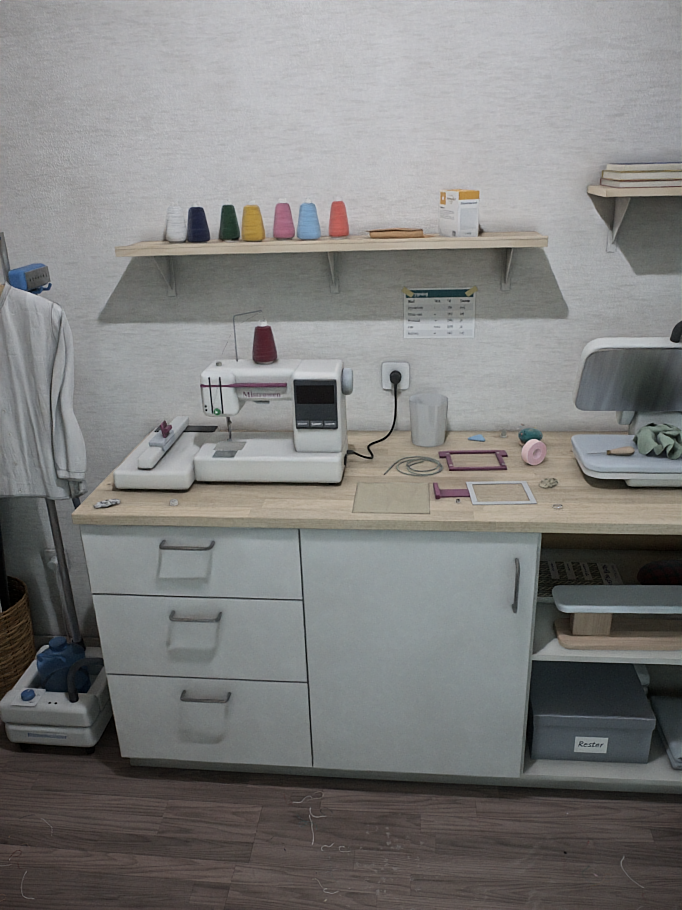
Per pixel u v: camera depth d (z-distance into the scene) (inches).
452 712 79.42
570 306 86.27
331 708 80.92
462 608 74.56
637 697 83.96
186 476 77.74
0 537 103.16
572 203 82.16
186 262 89.09
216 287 89.83
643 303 85.27
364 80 79.82
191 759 85.81
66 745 91.43
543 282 85.60
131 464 79.96
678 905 71.22
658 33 75.29
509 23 76.40
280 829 81.35
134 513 74.39
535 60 77.40
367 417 93.90
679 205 81.05
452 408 92.30
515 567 72.25
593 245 83.54
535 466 81.86
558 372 89.25
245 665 80.00
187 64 81.05
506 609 74.07
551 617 82.72
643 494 74.32
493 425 92.55
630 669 88.53
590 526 69.32
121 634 80.23
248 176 84.72
